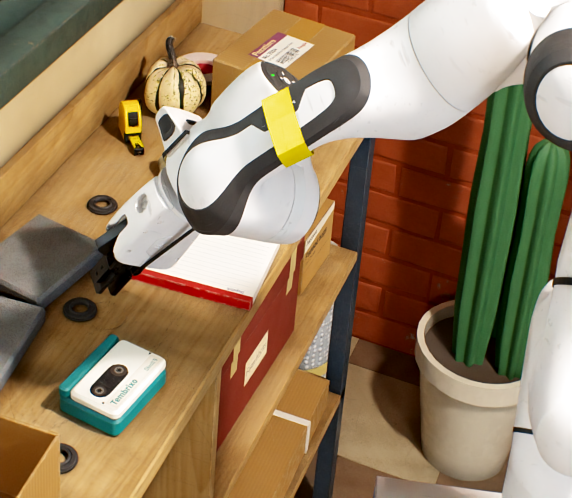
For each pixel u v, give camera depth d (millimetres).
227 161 1397
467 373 2809
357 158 2368
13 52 1830
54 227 1825
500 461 2906
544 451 1381
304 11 2943
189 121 1602
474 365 2832
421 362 2819
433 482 2896
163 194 1577
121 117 2070
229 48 2144
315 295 2334
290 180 1463
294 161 1380
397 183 3049
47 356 1643
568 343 1372
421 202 3047
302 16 2950
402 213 3075
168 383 1624
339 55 2178
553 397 1367
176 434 1571
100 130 2089
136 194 1596
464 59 1301
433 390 2820
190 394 1611
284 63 2116
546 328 1401
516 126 2551
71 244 1797
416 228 3078
